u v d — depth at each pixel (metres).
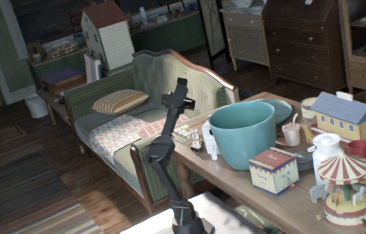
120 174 3.634
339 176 1.713
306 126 2.405
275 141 2.516
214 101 3.392
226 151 2.256
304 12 4.636
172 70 3.908
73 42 6.965
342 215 1.764
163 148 2.004
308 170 2.189
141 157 3.042
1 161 5.184
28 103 6.163
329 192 1.951
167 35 7.486
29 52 6.889
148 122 3.992
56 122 5.928
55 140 5.391
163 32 7.446
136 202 3.806
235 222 2.211
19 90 7.134
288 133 2.398
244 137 2.178
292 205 1.975
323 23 4.430
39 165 4.855
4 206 4.224
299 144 2.426
